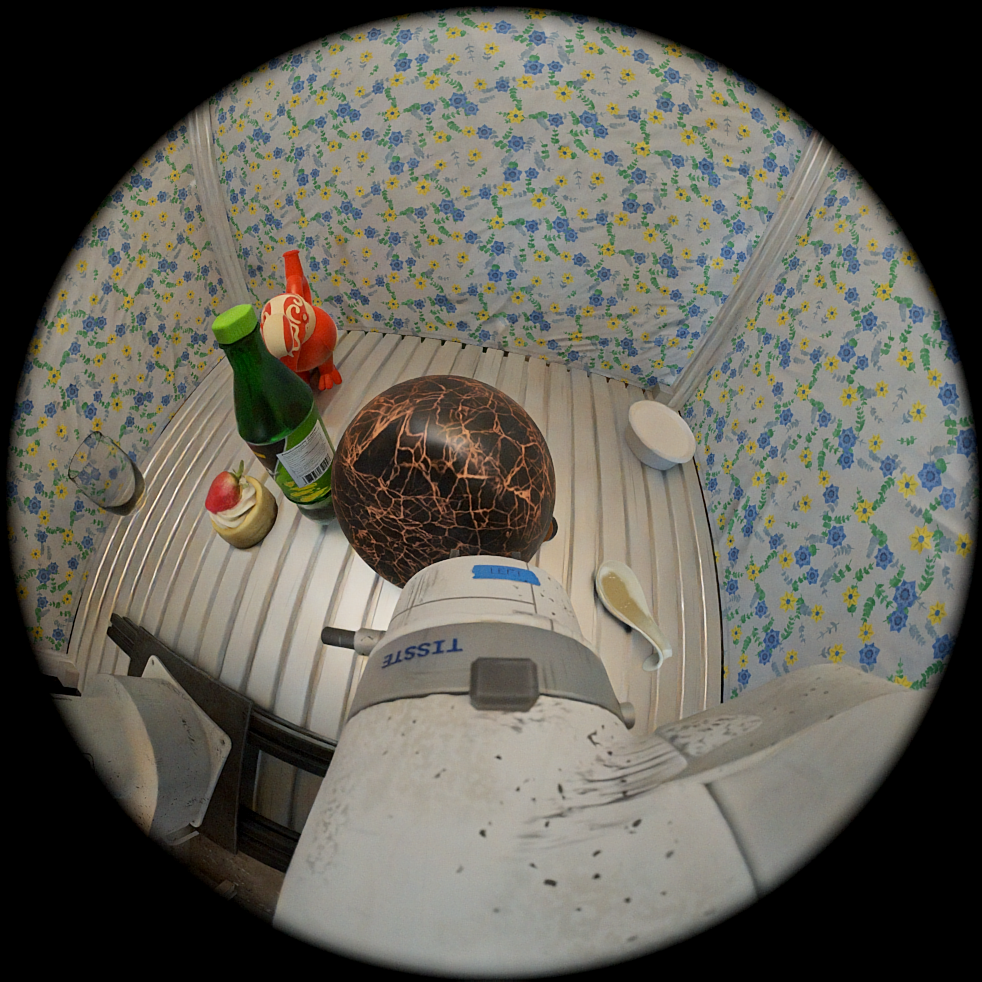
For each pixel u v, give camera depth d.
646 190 0.227
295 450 0.188
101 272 0.106
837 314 0.151
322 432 0.211
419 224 0.315
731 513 0.328
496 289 0.397
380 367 0.440
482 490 0.161
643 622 0.272
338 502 0.194
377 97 0.146
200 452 0.316
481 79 0.133
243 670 0.205
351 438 0.174
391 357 0.449
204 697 0.155
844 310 0.140
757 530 0.276
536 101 0.155
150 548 0.235
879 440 0.123
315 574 0.270
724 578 0.316
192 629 0.207
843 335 0.150
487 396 0.182
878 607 0.104
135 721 0.078
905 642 0.068
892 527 0.105
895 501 0.105
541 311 0.419
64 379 0.112
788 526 0.230
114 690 0.080
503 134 0.199
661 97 0.113
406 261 0.367
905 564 0.087
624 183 0.228
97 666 0.131
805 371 0.211
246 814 0.119
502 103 0.162
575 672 0.059
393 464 0.165
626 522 0.358
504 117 0.178
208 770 0.114
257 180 0.215
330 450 0.231
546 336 0.456
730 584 0.302
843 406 0.163
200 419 0.341
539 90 0.141
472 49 0.095
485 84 0.139
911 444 0.089
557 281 0.371
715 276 0.294
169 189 0.130
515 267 0.363
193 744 0.114
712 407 0.394
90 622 0.152
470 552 0.178
